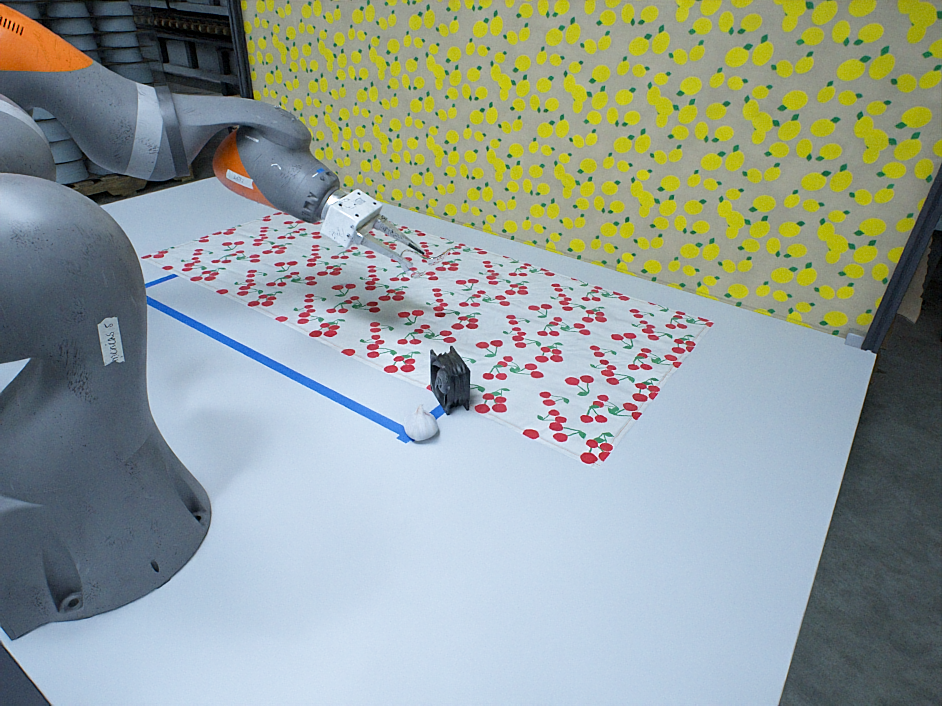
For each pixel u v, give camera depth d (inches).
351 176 74.12
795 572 29.85
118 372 24.15
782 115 45.51
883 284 46.34
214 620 26.54
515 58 55.73
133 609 26.81
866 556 72.32
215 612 26.86
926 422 94.90
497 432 37.95
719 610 27.91
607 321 50.33
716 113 48.04
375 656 25.46
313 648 25.64
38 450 23.60
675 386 42.88
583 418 39.40
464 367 38.35
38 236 20.51
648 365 44.97
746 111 46.77
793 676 59.53
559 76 54.07
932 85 39.85
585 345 47.00
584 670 25.29
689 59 47.53
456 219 67.58
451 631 26.55
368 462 35.25
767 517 32.83
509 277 56.66
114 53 157.93
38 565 25.17
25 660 24.68
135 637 25.72
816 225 47.29
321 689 24.21
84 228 21.67
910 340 116.54
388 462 35.32
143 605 27.00
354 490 33.36
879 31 40.25
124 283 23.17
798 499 34.04
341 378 42.16
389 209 70.88
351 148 72.18
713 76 47.06
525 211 62.00
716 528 32.05
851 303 48.18
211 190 74.20
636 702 24.25
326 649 25.63
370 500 32.79
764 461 36.61
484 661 25.46
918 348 114.10
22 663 24.57
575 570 29.48
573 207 58.71
